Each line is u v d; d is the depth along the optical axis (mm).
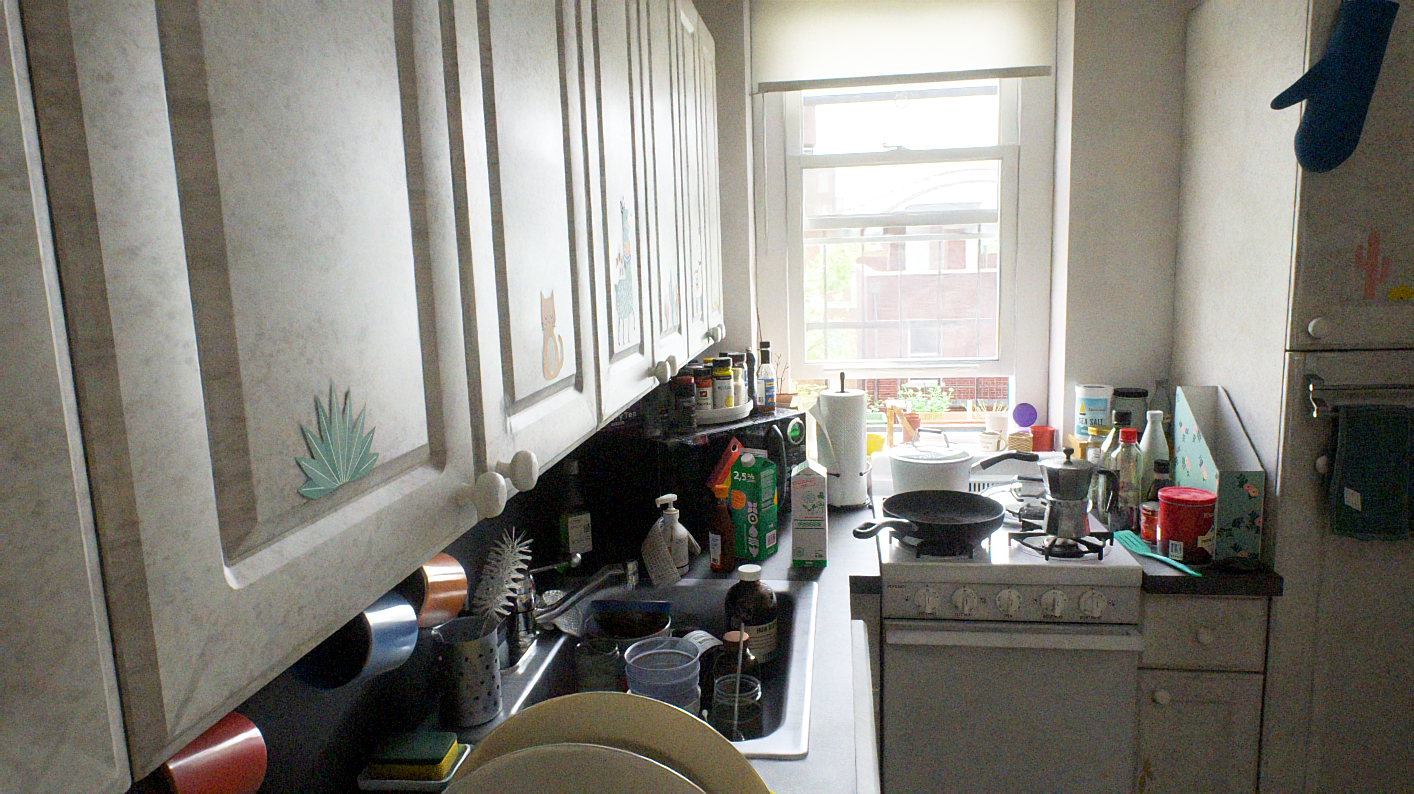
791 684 1360
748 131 2423
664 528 1835
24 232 332
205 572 424
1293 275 1685
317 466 516
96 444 369
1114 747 1835
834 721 1254
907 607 1861
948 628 1844
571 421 1009
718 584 1780
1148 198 2258
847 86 2439
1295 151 1622
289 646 488
